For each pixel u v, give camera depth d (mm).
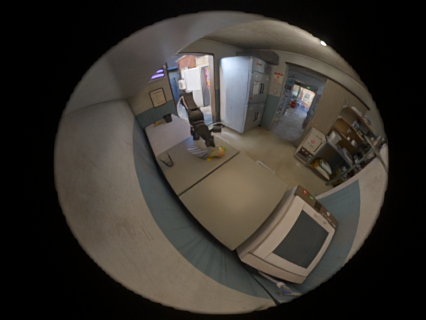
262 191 495
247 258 228
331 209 393
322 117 963
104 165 118
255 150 1881
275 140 2111
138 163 388
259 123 2349
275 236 289
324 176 1243
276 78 1135
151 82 708
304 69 525
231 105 1717
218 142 755
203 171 587
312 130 1137
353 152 567
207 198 480
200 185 528
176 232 241
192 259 147
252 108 1630
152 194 327
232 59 811
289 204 408
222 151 620
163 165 619
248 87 1155
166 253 109
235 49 787
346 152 661
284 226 314
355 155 519
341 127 668
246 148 1917
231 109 1801
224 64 979
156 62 74
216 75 1263
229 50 785
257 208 436
